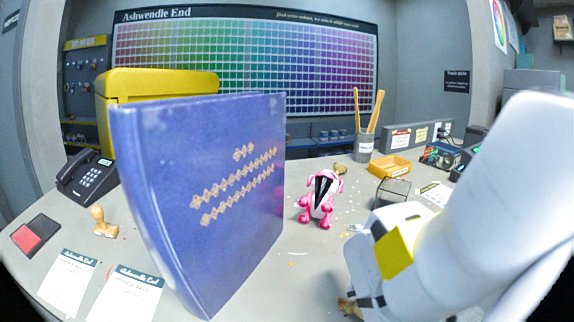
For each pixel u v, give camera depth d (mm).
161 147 116
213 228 163
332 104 2608
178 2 1983
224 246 176
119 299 97
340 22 2513
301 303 174
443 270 52
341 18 2511
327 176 390
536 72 394
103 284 106
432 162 608
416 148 815
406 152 776
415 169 595
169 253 108
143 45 1906
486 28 648
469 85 1616
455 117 1826
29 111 203
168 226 114
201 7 2044
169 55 2014
